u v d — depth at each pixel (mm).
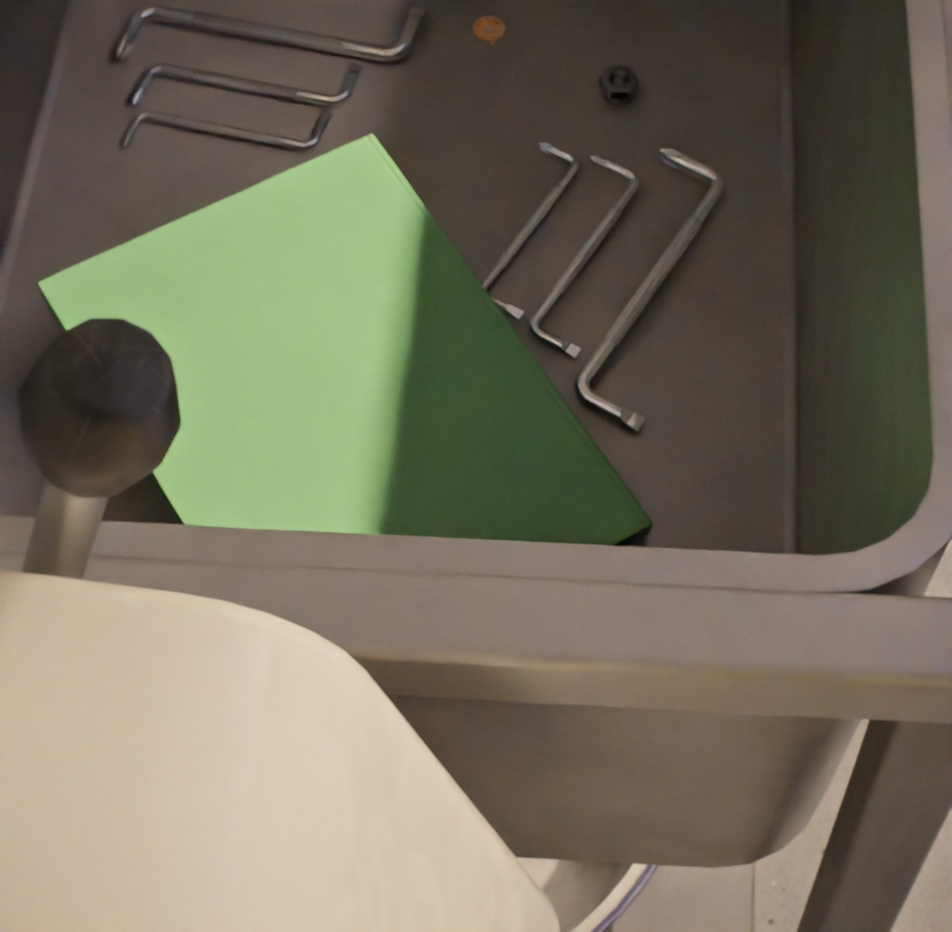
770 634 526
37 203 941
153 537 548
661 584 535
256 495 813
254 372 839
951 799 604
